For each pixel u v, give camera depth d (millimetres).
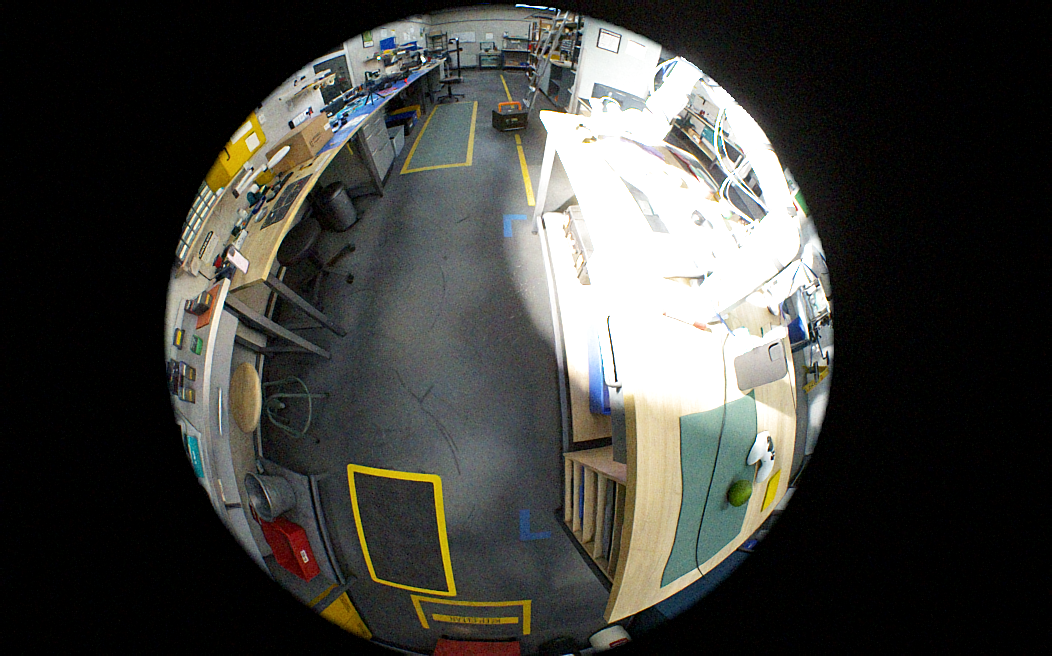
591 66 1064
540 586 837
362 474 1046
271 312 1247
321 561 640
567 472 902
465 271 1430
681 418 357
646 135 346
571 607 741
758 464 300
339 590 526
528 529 986
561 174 1778
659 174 588
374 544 897
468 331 1315
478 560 912
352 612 497
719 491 295
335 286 1399
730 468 311
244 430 572
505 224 1554
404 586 793
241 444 754
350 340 1285
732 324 425
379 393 1198
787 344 414
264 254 598
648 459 338
